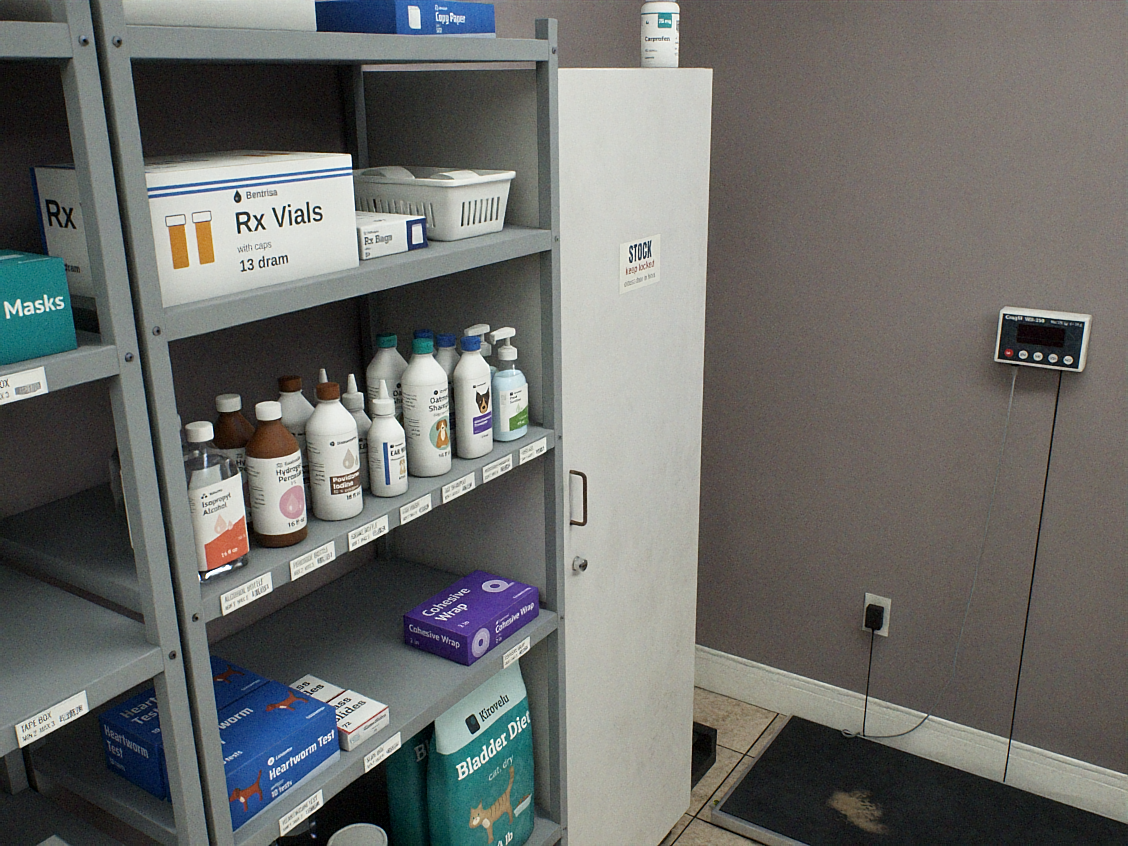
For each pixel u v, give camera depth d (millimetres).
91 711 1591
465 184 1525
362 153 1843
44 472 1484
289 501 1315
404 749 1792
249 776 1336
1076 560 2566
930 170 2509
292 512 1322
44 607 1251
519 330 1789
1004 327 2453
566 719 2000
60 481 1507
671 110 1952
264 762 1353
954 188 2490
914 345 2642
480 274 1802
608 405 1937
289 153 1338
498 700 1845
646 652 2246
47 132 1408
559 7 2314
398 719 1563
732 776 2871
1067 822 2611
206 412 1700
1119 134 2276
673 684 2393
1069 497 2535
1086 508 2520
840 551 2908
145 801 1392
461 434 1619
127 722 1416
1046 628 2651
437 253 1451
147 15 1093
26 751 1502
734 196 2800
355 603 1909
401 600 1918
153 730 1398
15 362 992
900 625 2869
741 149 2754
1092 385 2440
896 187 2563
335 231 1315
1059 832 2577
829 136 2619
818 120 2623
